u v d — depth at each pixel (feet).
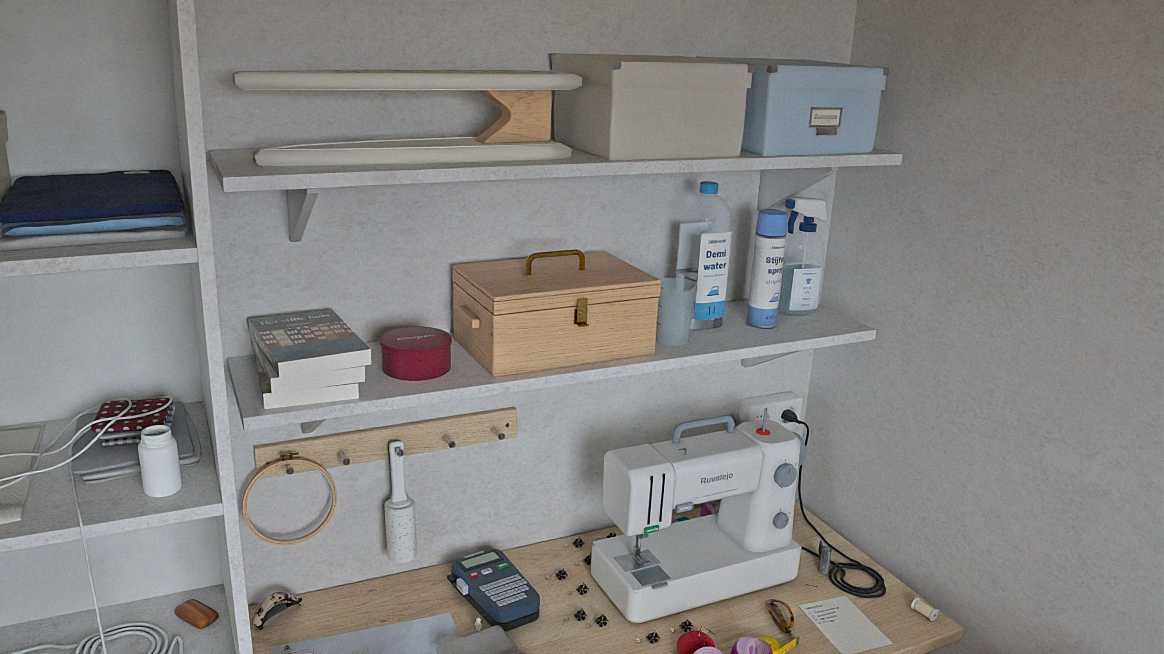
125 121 4.207
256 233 4.709
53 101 4.052
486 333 4.739
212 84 4.399
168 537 4.914
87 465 3.921
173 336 4.603
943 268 5.467
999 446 5.214
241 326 4.823
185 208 4.087
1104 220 4.476
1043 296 4.847
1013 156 4.928
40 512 3.655
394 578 5.644
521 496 5.943
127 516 3.665
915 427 5.809
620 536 5.747
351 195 4.863
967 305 5.328
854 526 6.441
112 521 3.625
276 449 5.064
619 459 5.230
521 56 5.030
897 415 5.947
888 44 5.677
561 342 4.836
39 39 3.953
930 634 5.309
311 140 4.685
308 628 5.145
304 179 3.933
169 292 4.530
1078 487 4.760
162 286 4.506
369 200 4.914
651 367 5.050
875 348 6.073
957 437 5.497
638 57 4.957
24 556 4.607
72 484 3.882
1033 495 5.028
